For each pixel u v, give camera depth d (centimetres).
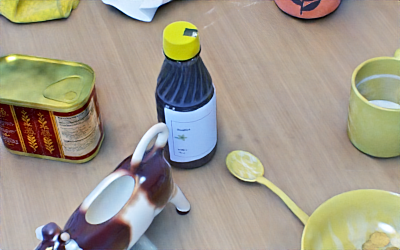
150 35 86.8
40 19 88.3
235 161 73.8
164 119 69.5
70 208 71.2
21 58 73.2
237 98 79.8
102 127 75.6
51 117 70.0
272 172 73.2
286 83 81.0
